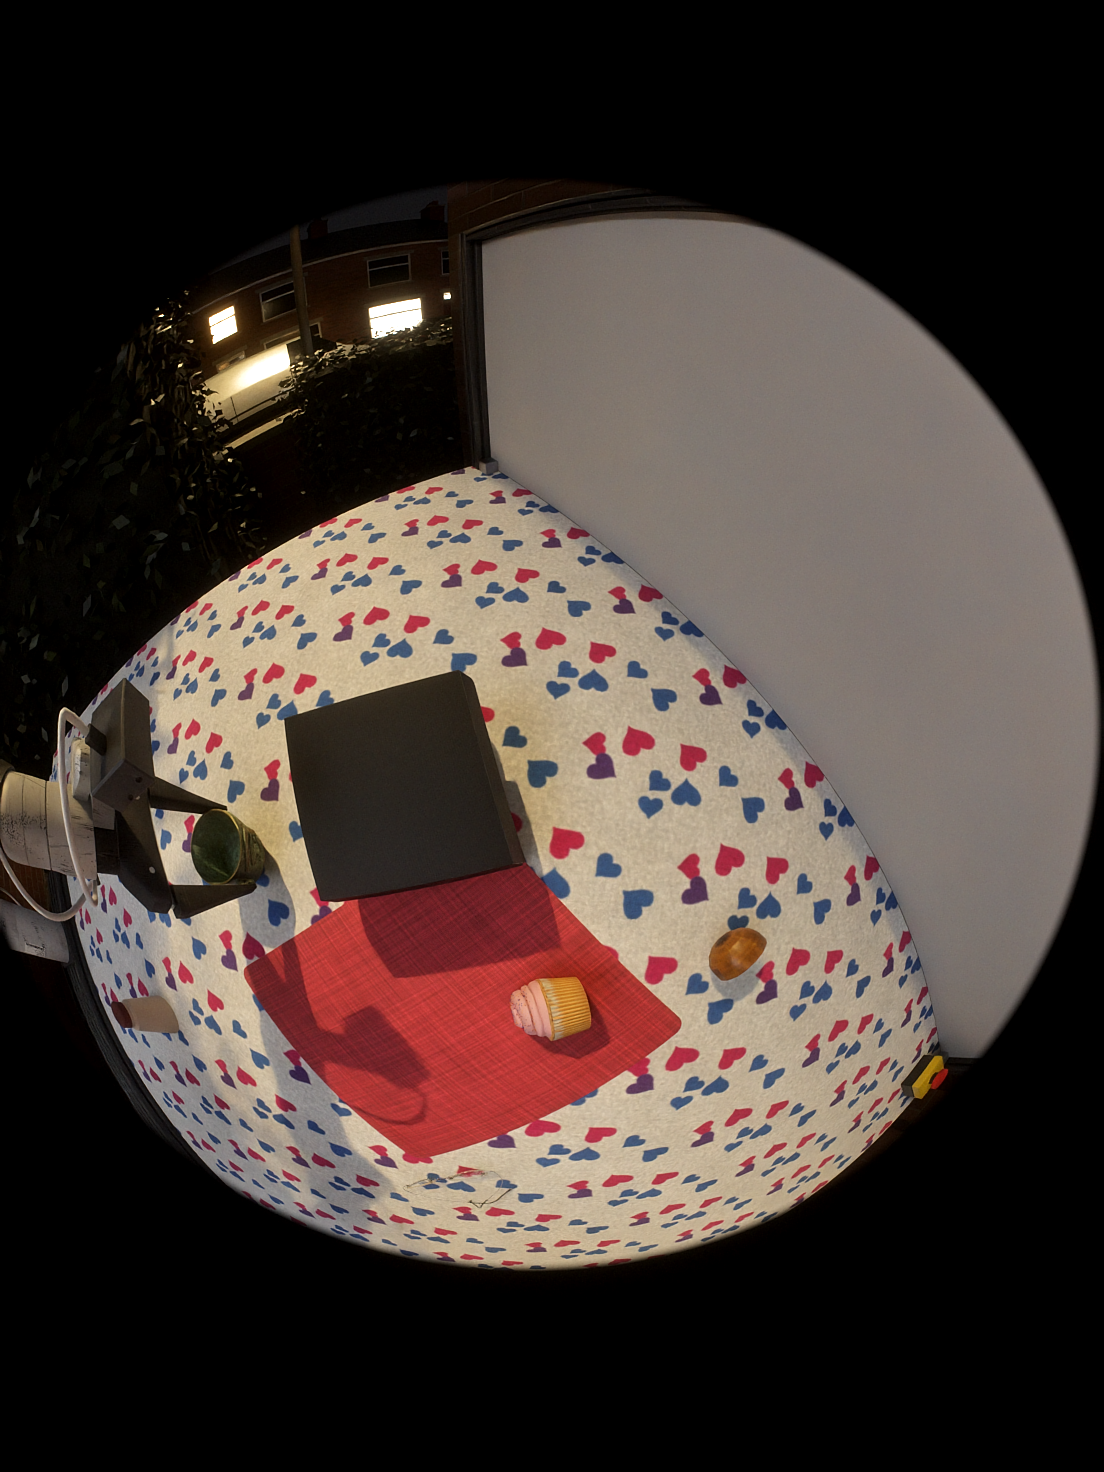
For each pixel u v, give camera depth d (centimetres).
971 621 13.9
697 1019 27.4
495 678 44.4
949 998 15.3
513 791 38.6
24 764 42.0
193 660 47.0
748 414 22.7
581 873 34.9
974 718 16.4
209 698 43.6
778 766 39.4
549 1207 12.5
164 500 52.8
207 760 39.4
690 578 44.2
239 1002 25.8
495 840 27.9
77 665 56.9
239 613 50.9
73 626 48.5
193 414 67.3
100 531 40.2
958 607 14.8
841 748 34.7
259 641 47.8
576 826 37.0
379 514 60.7
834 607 28.2
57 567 31.5
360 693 43.6
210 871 28.9
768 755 40.1
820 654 32.5
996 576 9.4
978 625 13.3
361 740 29.2
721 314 14.5
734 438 26.2
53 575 31.4
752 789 38.3
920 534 15.3
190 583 78.9
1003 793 13.2
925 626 19.2
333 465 116.0
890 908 29.8
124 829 17.3
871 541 20.6
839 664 30.7
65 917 7.3
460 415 85.0
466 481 65.1
